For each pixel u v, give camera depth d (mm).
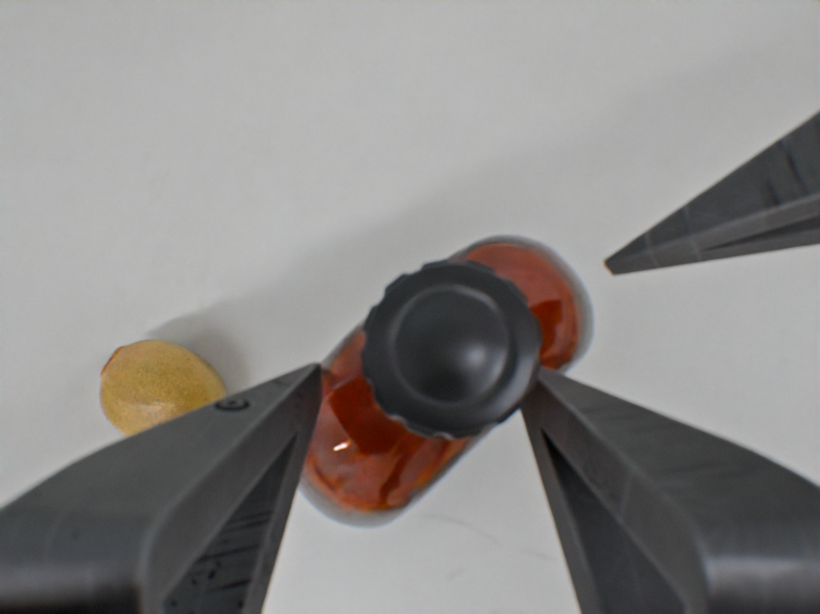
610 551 109
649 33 356
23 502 76
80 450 322
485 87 352
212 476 86
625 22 357
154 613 72
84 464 86
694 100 348
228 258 338
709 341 324
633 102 348
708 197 129
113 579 69
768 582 67
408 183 343
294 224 341
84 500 76
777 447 314
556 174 342
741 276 330
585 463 103
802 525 70
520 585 305
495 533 310
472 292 115
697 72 351
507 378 112
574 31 357
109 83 358
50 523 72
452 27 359
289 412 122
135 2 367
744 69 350
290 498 125
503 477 315
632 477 85
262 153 349
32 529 72
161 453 91
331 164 346
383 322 114
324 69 357
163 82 358
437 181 343
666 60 352
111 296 336
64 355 331
